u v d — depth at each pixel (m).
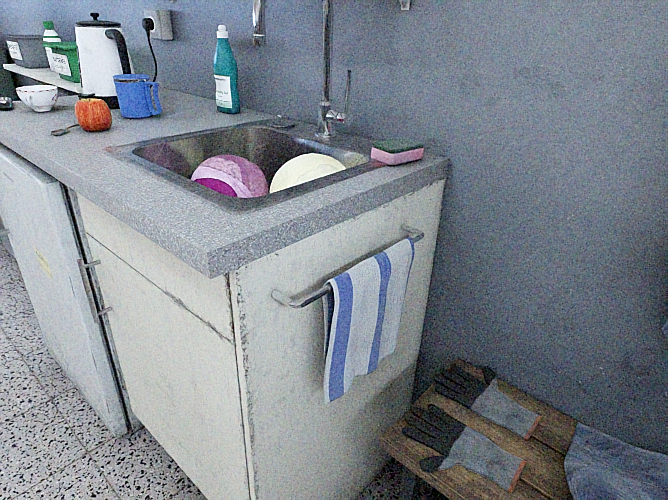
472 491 0.778
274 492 0.883
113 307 1.052
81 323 1.133
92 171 0.808
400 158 0.888
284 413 0.813
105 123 1.050
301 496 0.977
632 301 0.807
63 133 1.024
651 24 0.662
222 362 0.734
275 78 1.236
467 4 0.828
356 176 0.829
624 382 0.866
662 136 0.698
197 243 0.577
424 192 0.922
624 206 0.765
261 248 0.625
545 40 0.762
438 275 1.083
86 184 0.773
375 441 1.190
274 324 0.704
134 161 0.855
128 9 1.632
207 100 1.444
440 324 1.131
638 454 0.842
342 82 1.084
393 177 0.830
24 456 1.310
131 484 1.244
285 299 0.656
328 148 1.018
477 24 0.828
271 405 0.774
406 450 0.847
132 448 1.345
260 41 0.842
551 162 0.822
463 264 1.024
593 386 0.911
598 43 0.714
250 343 0.677
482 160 0.910
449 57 0.885
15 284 2.096
